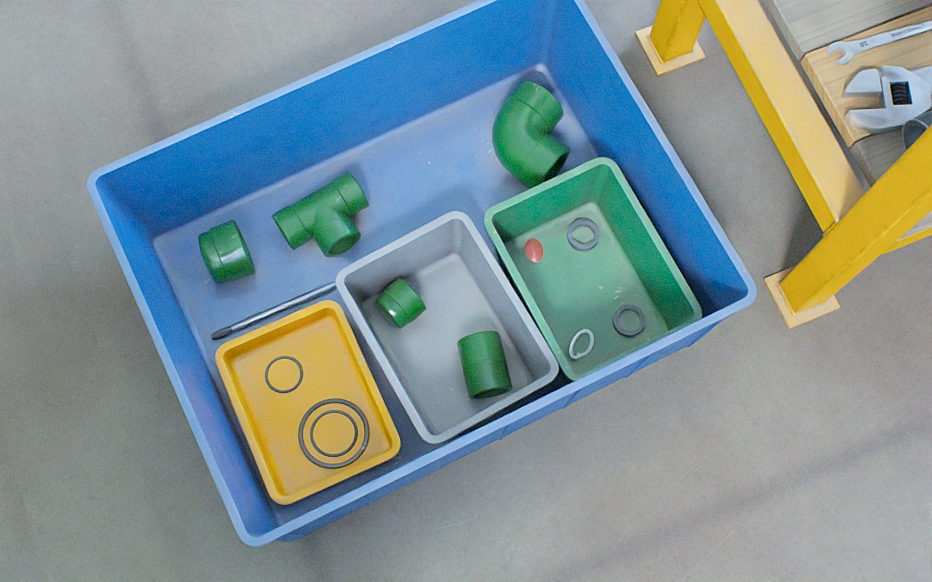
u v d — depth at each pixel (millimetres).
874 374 1139
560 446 1122
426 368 1139
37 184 1210
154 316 999
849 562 1086
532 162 1146
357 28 1260
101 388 1145
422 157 1210
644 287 1157
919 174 821
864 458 1115
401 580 1087
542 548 1094
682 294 1074
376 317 1155
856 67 1000
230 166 1125
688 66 1242
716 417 1129
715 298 1074
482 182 1201
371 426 1122
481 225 1186
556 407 1089
